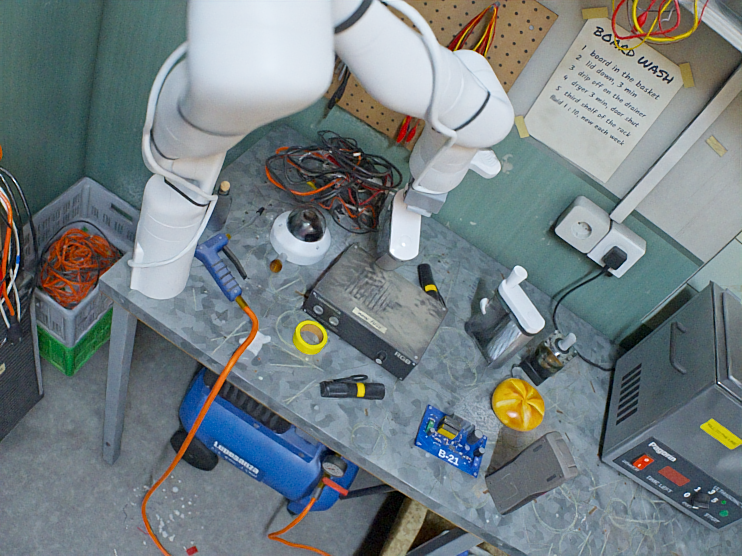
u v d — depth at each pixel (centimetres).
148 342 179.0
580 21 94.6
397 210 90.7
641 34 70.3
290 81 32.8
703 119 93.9
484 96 55.0
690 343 99.9
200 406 144.3
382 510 176.2
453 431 96.0
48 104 134.8
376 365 101.7
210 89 33.6
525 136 111.8
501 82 105.8
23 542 129.4
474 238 131.3
